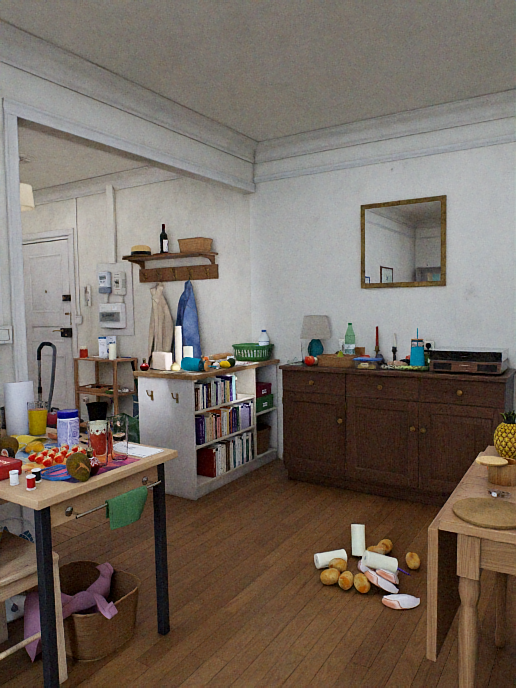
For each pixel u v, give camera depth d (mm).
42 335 6036
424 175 3640
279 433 4409
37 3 2216
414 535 2905
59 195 5661
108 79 2915
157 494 2014
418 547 2760
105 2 2223
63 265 5753
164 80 3016
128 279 5212
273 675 1816
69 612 1863
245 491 3648
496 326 3457
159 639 2025
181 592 2362
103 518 3211
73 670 1853
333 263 4048
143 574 2527
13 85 2527
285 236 4256
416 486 3340
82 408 5738
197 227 4729
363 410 3505
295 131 3952
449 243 3581
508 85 3147
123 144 3129
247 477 3945
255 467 4139
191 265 4794
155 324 4896
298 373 3744
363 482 3575
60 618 1784
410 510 3259
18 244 2561
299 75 2981
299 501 3445
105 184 5265
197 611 2212
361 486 3585
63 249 5736
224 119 3672
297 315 4245
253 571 2542
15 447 1904
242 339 4547
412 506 3322
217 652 1944
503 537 1236
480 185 3452
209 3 2248
